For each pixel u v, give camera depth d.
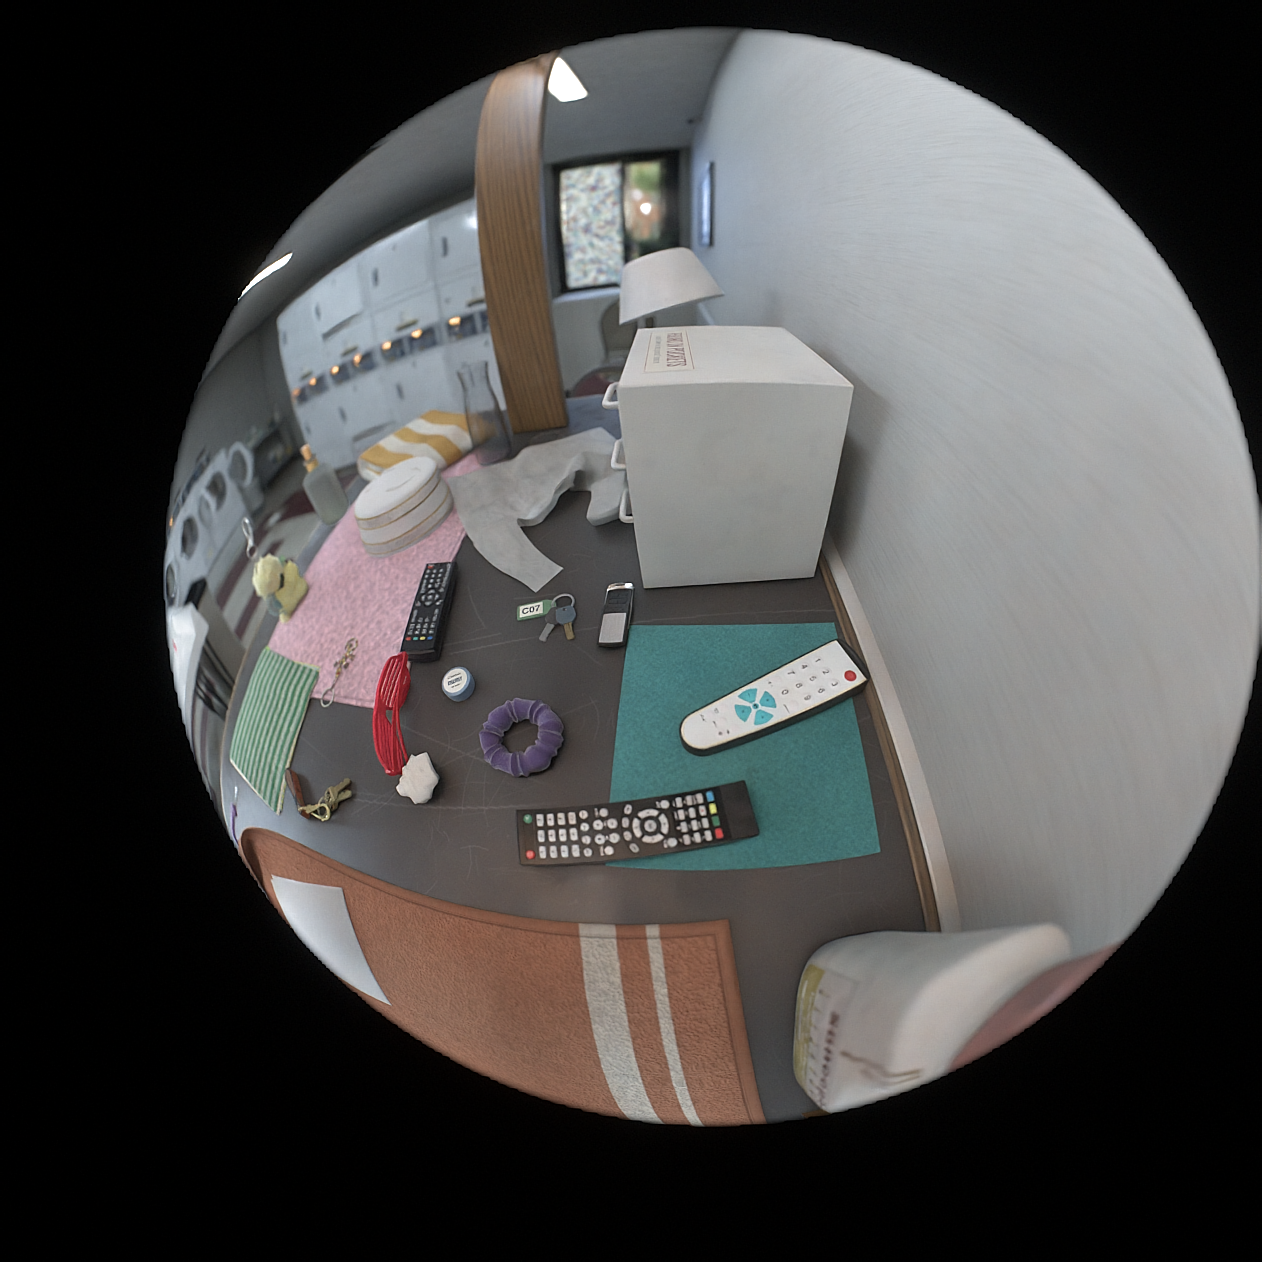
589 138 1.620
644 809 0.293
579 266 3.062
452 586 0.481
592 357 3.139
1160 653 0.101
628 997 0.186
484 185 0.410
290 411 2.937
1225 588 0.056
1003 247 0.151
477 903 0.230
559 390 0.774
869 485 0.433
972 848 0.234
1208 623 0.068
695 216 2.336
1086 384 0.133
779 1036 0.159
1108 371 0.114
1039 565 0.196
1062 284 0.120
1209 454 0.058
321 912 0.140
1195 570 0.079
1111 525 0.136
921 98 0.103
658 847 0.271
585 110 1.060
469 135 0.866
